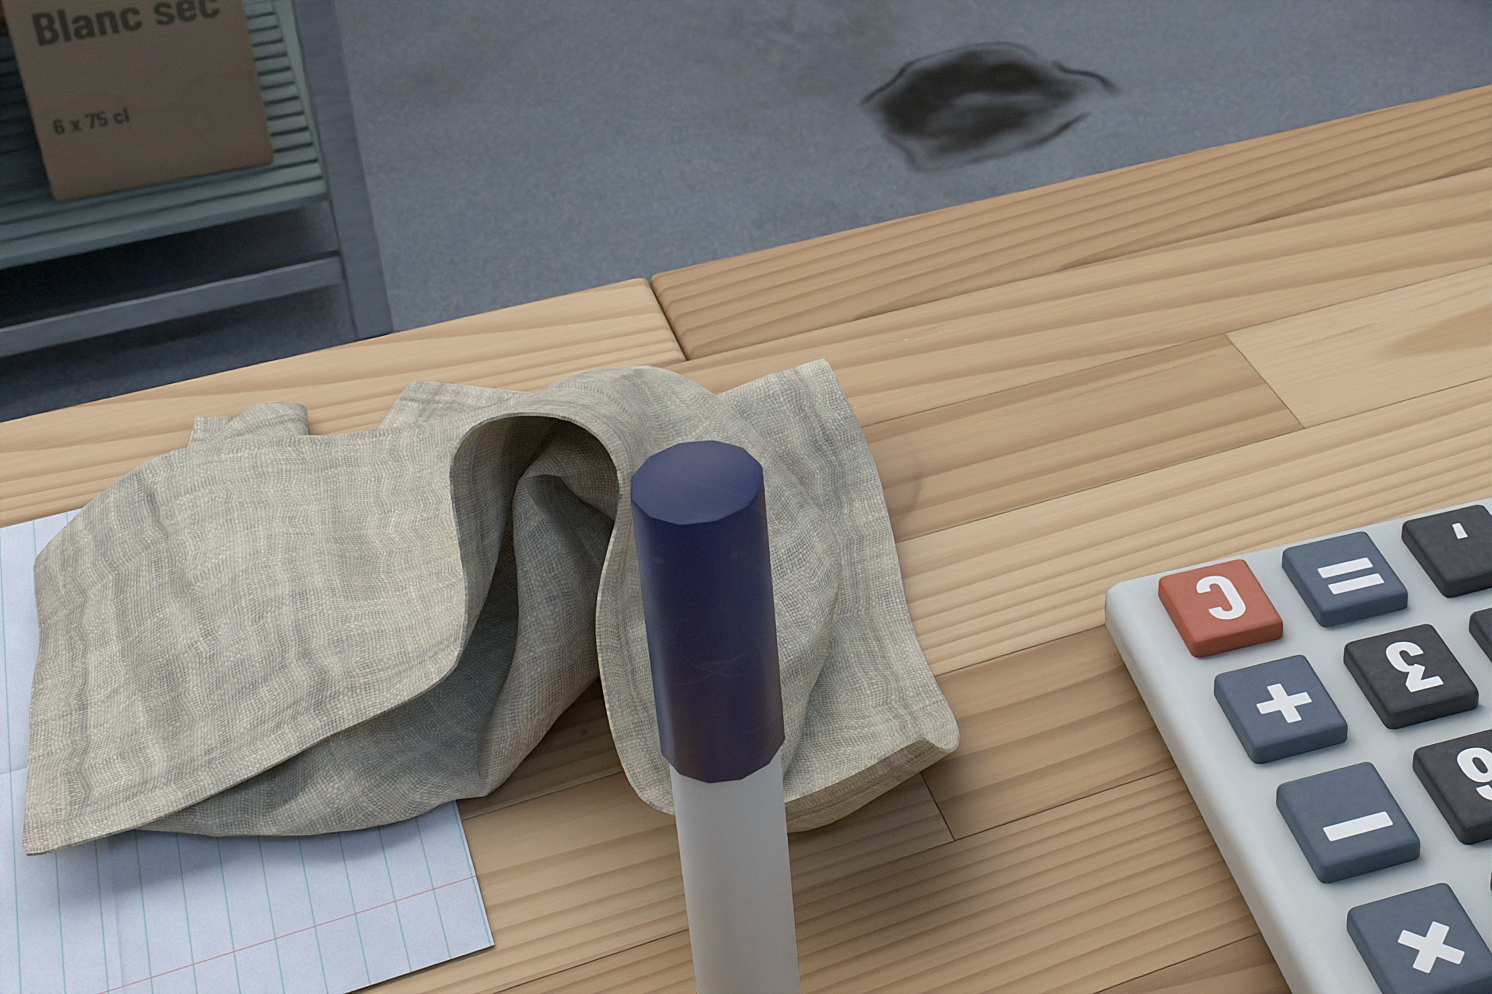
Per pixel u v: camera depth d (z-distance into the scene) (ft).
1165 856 1.410
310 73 5.718
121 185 5.980
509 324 1.897
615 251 6.705
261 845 1.410
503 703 1.439
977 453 1.752
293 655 1.448
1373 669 1.456
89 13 5.726
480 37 7.856
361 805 1.403
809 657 1.494
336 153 5.852
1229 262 1.983
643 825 1.429
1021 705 1.521
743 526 1.018
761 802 1.110
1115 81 7.611
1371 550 1.560
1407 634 1.485
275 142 6.222
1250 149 2.150
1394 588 1.525
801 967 1.336
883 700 1.516
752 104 7.464
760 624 1.053
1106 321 1.905
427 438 1.661
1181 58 7.753
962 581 1.626
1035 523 1.682
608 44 7.817
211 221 5.918
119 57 5.811
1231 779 1.392
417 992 1.320
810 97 7.506
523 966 1.336
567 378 1.514
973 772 1.469
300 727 1.410
